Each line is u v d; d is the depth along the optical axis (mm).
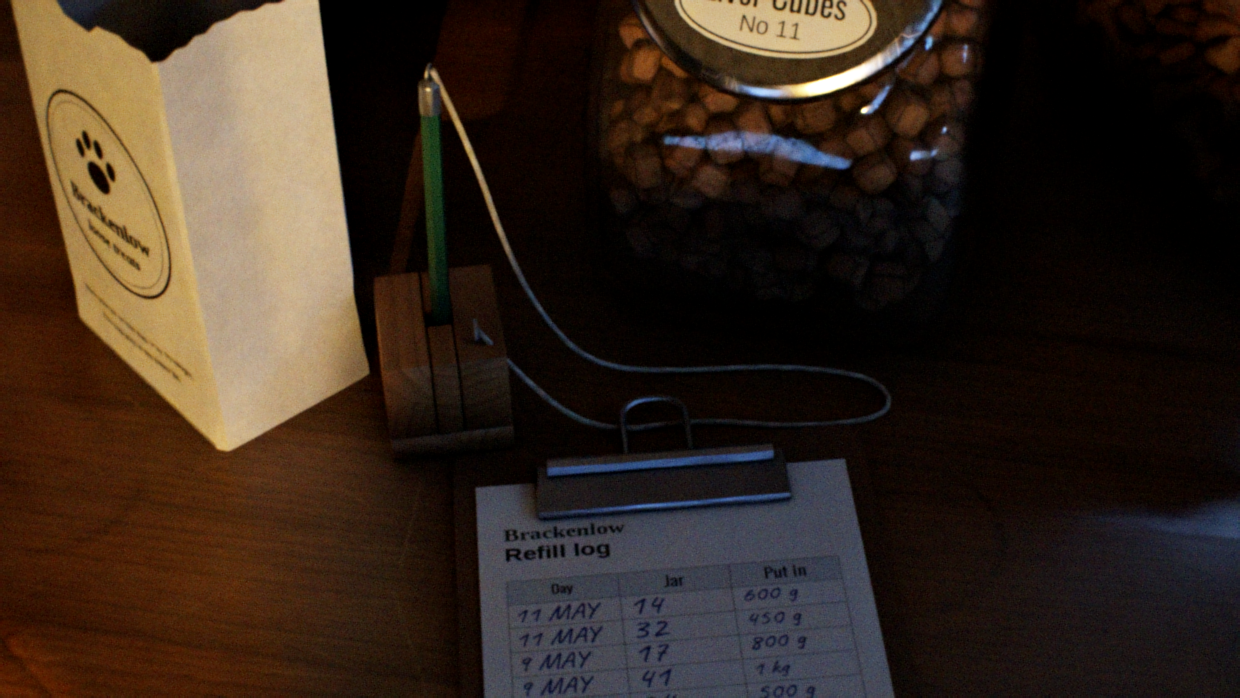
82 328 1044
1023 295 1036
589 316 1036
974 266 1053
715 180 977
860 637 880
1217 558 908
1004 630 885
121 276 978
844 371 998
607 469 947
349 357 1001
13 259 1085
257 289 955
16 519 951
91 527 946
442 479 961
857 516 931
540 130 1146
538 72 1185
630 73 997
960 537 924
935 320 1025
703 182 977
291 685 878
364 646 892
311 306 978
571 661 877
